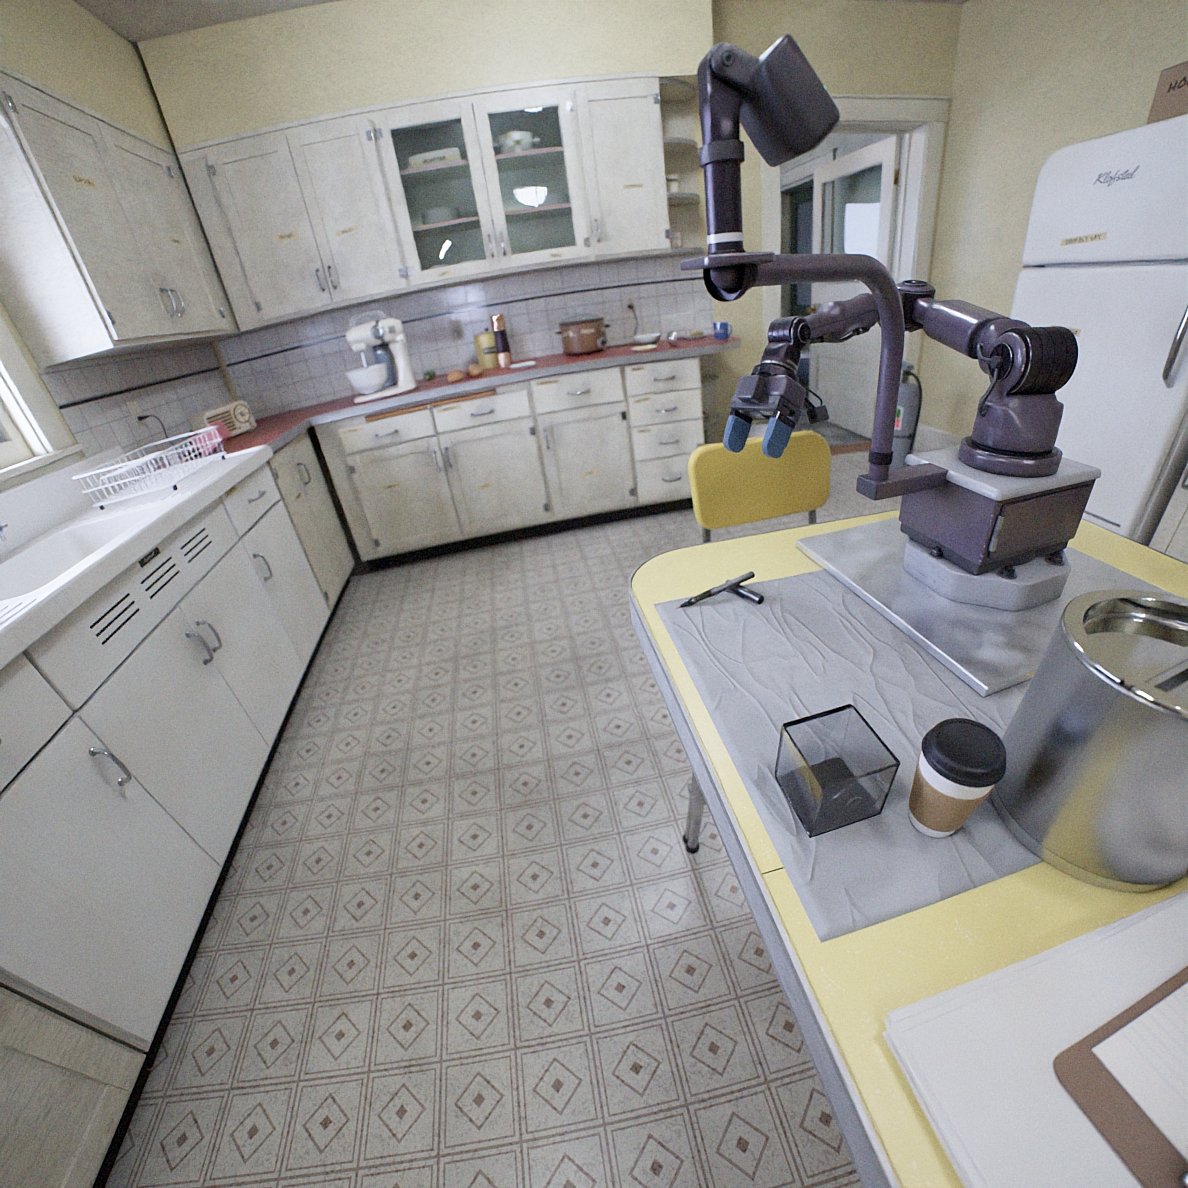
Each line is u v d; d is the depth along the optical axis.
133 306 1.533
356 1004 0.976
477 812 1.397
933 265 2.854
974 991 0.296
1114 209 1.354
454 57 1.838
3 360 1.280
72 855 0.782
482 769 1.531
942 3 2.123
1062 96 1.861
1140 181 1.264
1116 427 1.534
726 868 1.162
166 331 1.695
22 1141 0.583
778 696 0.594
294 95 1.809
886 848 0.412
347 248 2.156
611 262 2.638
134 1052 0.801
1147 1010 0.260
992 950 0.327
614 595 2.267
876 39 2.188
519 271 2.431
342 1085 0.846
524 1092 0.821
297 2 1.625
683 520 2.825
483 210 2.167
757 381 0.680
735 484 1.221
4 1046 0.599
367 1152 0.756
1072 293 1.561
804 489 1.260
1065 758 0.334
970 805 0.366
